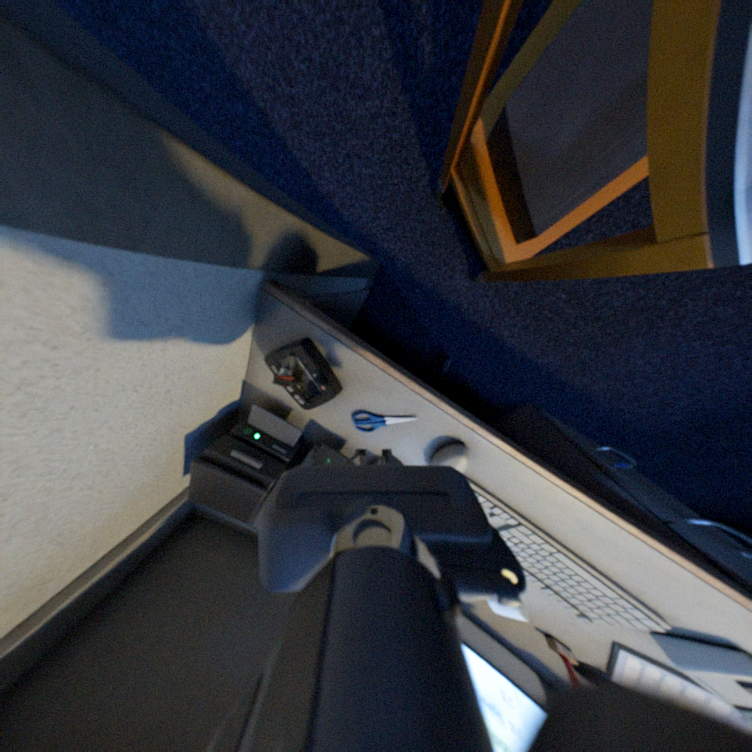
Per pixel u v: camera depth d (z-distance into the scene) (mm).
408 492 166
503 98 480
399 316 950
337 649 74
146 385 225
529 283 782
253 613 531
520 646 716
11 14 108
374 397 333
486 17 303
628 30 386
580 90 406
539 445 874
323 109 691
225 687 475
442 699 69
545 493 356
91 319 163
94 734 421
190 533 559
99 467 252
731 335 784
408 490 166
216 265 197
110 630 461
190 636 484
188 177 152
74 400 188
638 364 862
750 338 783
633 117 412
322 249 344
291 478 181
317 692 69
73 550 322
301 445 465
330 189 771
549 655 676
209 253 185
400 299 908
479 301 843
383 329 1004
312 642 78
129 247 146
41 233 125
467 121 404
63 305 151
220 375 315
